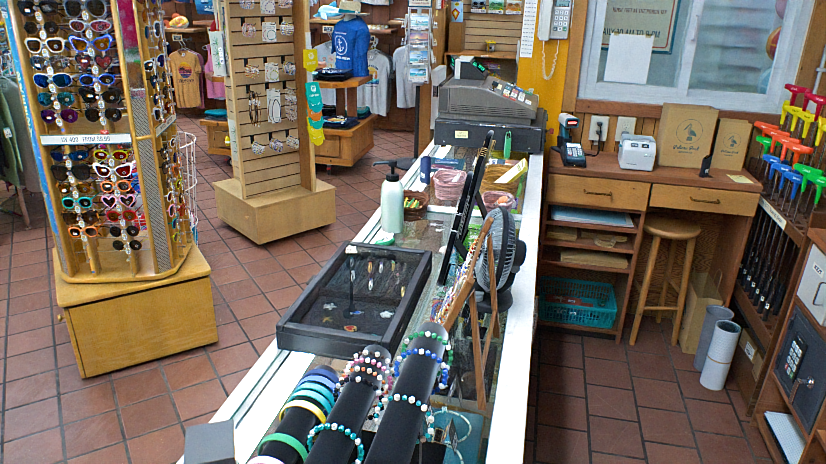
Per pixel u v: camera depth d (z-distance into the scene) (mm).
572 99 2643
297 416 748
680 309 2659
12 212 3853
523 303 1194
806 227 1951
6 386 2325
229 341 2684
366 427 2187
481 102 2223
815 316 1820
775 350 2083
